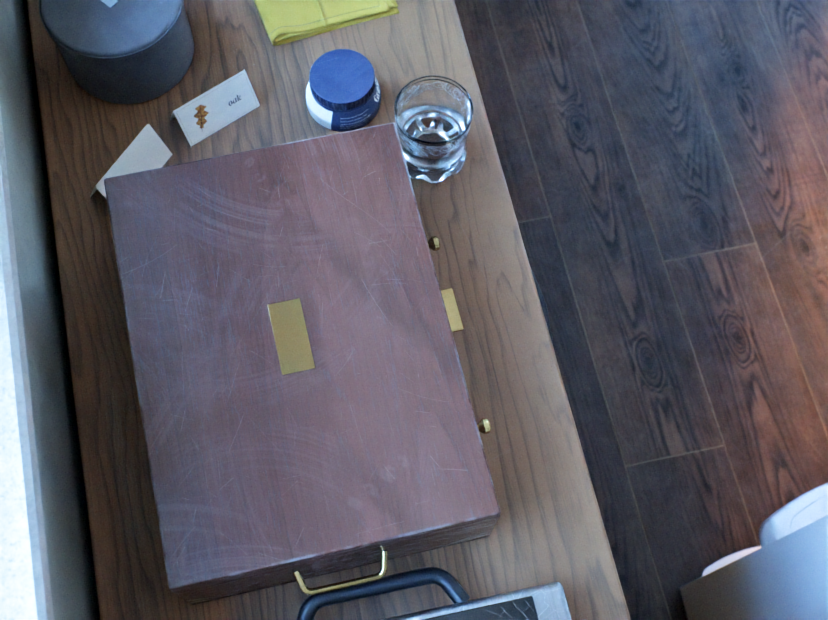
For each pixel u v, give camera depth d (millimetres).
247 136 1232
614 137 2217
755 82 2267
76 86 1253
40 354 1094
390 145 1087
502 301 1163
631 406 2015
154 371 1001
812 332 2070
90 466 1095
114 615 1044
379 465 971
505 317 1156
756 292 2098
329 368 1003
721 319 2078
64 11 1166
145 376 999
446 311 1044
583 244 2131
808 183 2184
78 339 1143
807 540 1322
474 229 1193
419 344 1013
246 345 1011
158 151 1206
